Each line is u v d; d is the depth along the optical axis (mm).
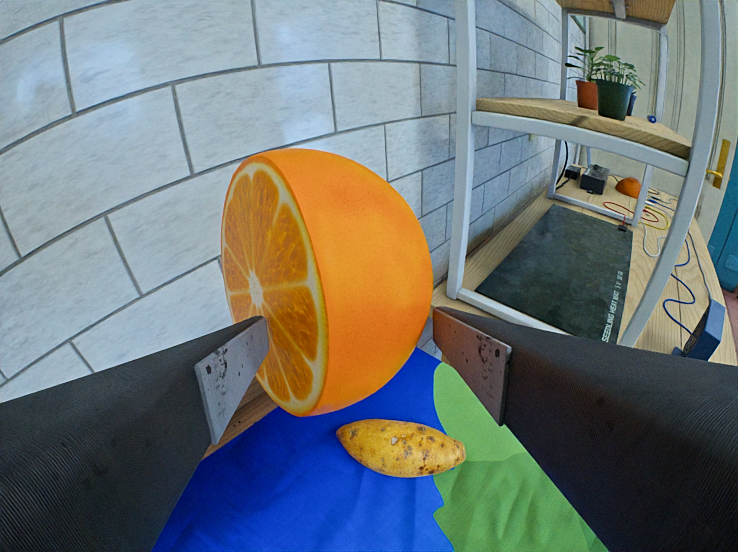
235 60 202
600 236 610
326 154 95
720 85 656
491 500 215
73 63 115
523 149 725
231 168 241
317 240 74
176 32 159
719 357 284
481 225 666
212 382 55
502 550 176
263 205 93
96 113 145
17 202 120
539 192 980
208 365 55
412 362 358
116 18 121
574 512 186
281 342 98
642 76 970
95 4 104
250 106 229
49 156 130
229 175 242
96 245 178
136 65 150
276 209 86
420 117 392
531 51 590
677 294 421
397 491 234
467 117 326
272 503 226
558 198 791
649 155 204
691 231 625
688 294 415
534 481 221
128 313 212
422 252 97
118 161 170
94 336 193
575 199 760
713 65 112
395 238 86
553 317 418
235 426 295
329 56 260
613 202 792
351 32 263
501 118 300
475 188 584
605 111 268
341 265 74
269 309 101
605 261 526
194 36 170
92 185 162
